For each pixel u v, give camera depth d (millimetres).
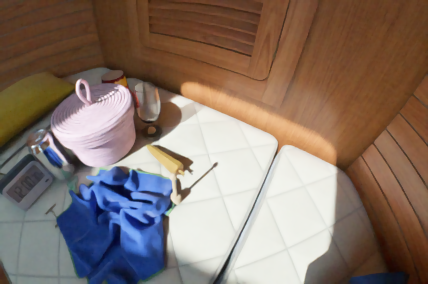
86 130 280
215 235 312
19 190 239
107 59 722
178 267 261
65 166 310
